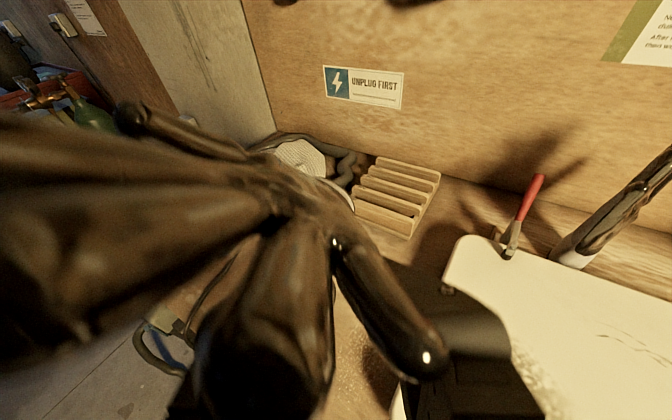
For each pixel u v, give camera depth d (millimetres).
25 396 1187
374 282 77
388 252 482
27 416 1131
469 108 490
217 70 856
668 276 397
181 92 1076
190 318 424
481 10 392
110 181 54
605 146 415
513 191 547
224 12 686
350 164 648
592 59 362
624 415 254
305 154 672
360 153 714
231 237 58
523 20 374
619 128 392
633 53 338
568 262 396
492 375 61
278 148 703
